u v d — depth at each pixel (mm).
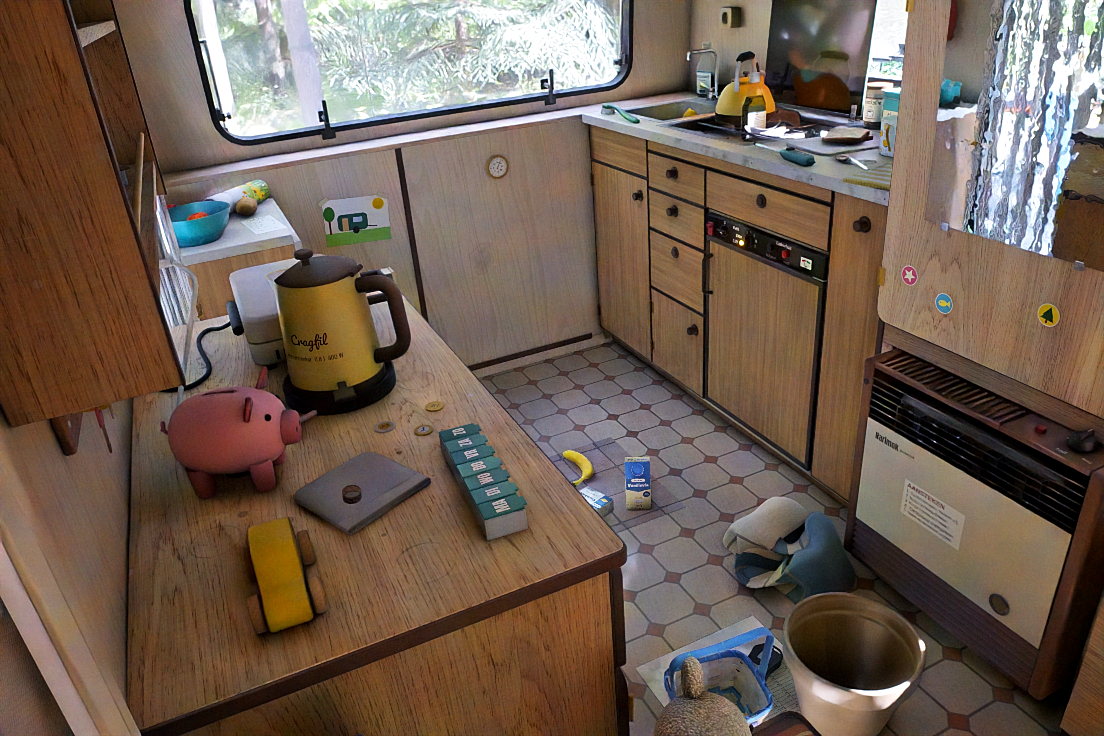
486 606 691
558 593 728
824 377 1983
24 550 284
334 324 978
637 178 2567
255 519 824
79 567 605
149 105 2296
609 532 762
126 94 1080
